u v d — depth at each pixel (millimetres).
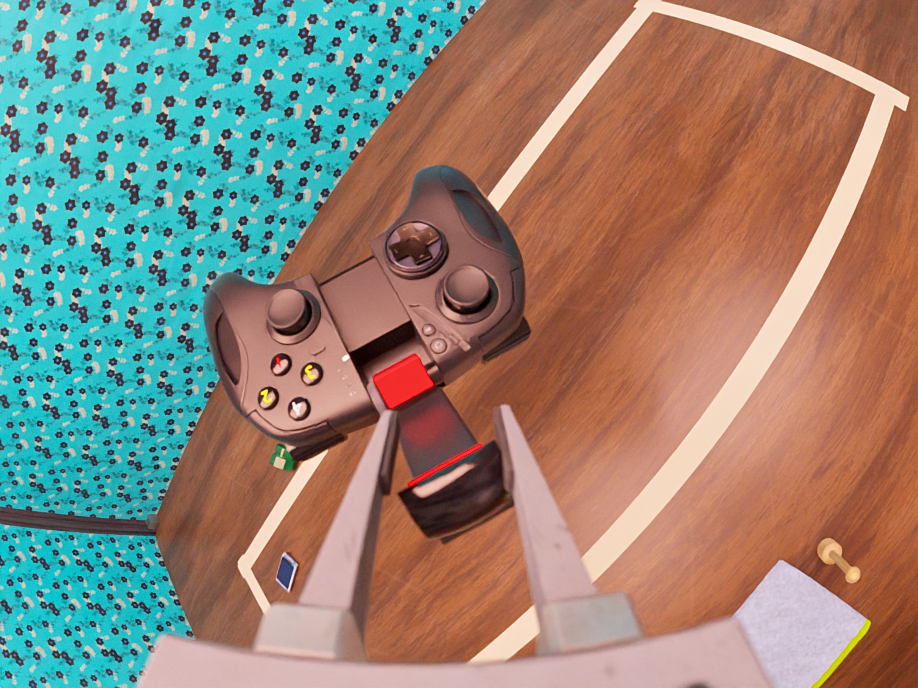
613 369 464
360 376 200
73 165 457
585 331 490
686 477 399
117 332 646
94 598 638
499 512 127
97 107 438
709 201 444
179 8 432
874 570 270
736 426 385
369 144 769
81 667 486
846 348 339
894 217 323
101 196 514
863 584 272
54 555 635
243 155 641
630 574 401
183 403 821
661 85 502
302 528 640
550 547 80
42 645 454
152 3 402
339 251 734
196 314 742
